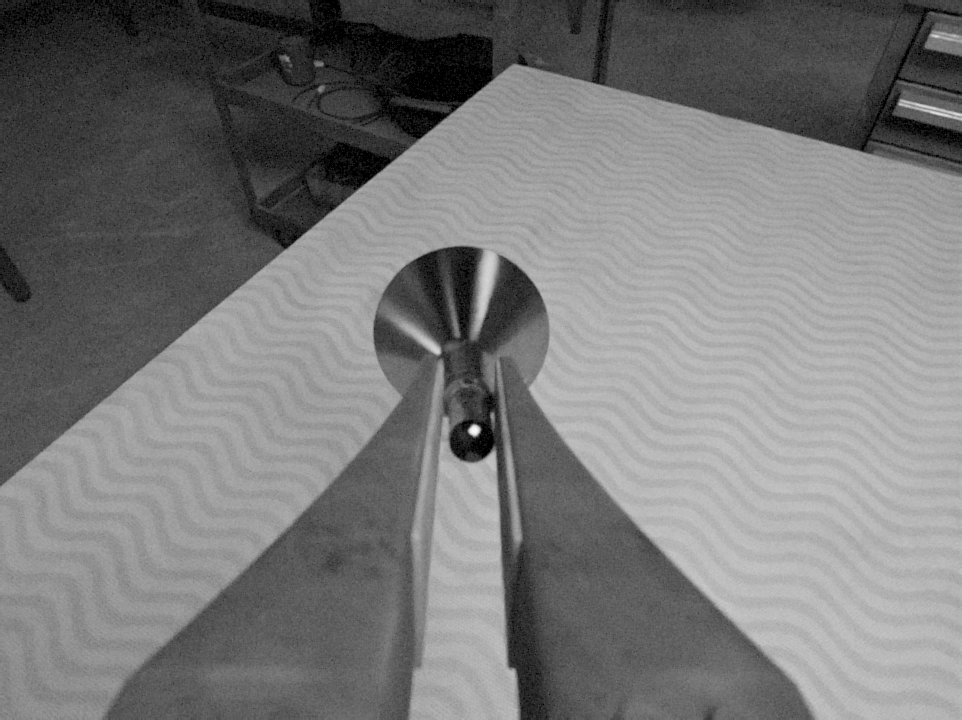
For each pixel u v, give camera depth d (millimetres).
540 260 573
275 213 1629
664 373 485
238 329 520
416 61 1407
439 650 355
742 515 407
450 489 422
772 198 633
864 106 768
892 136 762
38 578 383
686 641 70
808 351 499
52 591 378
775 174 661
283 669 66
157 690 63
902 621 362
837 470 428
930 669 345
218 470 432
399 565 83
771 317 524
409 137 1318
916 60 701
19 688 342
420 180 658
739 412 461
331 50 1599
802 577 380
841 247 582
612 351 500
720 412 461
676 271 562
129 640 359
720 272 561
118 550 395
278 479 427
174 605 372
